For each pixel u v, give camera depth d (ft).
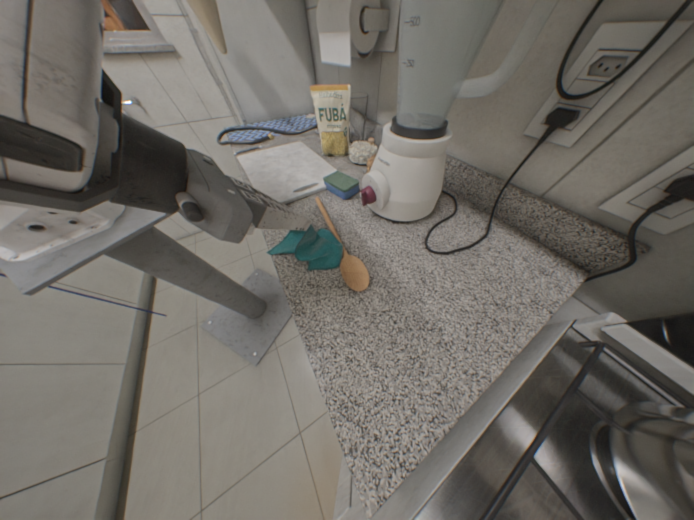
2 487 1.548
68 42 0.175
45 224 1.128
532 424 0.725
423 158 0.921
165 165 0.356
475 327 0.799
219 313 3.651
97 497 1.974
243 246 4.873
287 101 2.764
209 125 3.731
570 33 0.750
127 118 0.326
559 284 0.934
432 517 0.587
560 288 0.919
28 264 1.115
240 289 2.907
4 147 0.194
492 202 1.254
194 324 3.557
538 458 0.667
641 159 0.736
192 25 2.814
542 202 1.021
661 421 0.557
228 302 2.753
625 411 0.636
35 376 1.971
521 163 1.009
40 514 1.644
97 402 2.316
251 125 2.636
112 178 0.295
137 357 3.153
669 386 0.747
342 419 0.610
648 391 0.790
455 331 0.789
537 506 0.599
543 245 1.106
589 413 0.745
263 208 0.561
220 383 2.949
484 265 1.014
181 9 2.673
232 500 2.202
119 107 0.310
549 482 0.567
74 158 0.217
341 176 1.462
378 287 0.929
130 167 0.320
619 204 0.817
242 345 3.269
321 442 2.513
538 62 0.854
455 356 0.728
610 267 0.944
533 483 0.630
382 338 0.773
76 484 1.891
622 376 0.825
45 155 0.212
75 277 2.721
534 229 1.110
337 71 2.209
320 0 1.523
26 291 0.998
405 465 0.544
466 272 0.985
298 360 3.151
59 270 1.085
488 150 1.190
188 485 2.278
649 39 0.614
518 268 0.999
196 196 0.390
